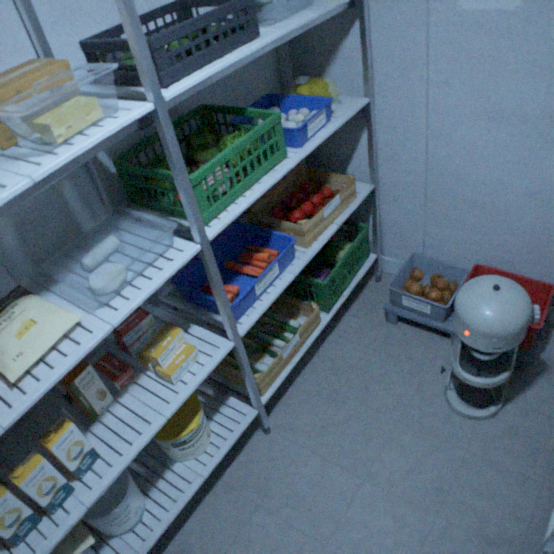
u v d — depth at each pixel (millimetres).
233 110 1629
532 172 1816
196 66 1176
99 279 1253
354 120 2163
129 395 1531
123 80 1191
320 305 2217
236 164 1555
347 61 1985
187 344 1583
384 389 2107
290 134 1641
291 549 1667
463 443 1849
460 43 1666
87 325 1179
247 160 1473
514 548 1529
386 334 2336
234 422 1883
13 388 1061
